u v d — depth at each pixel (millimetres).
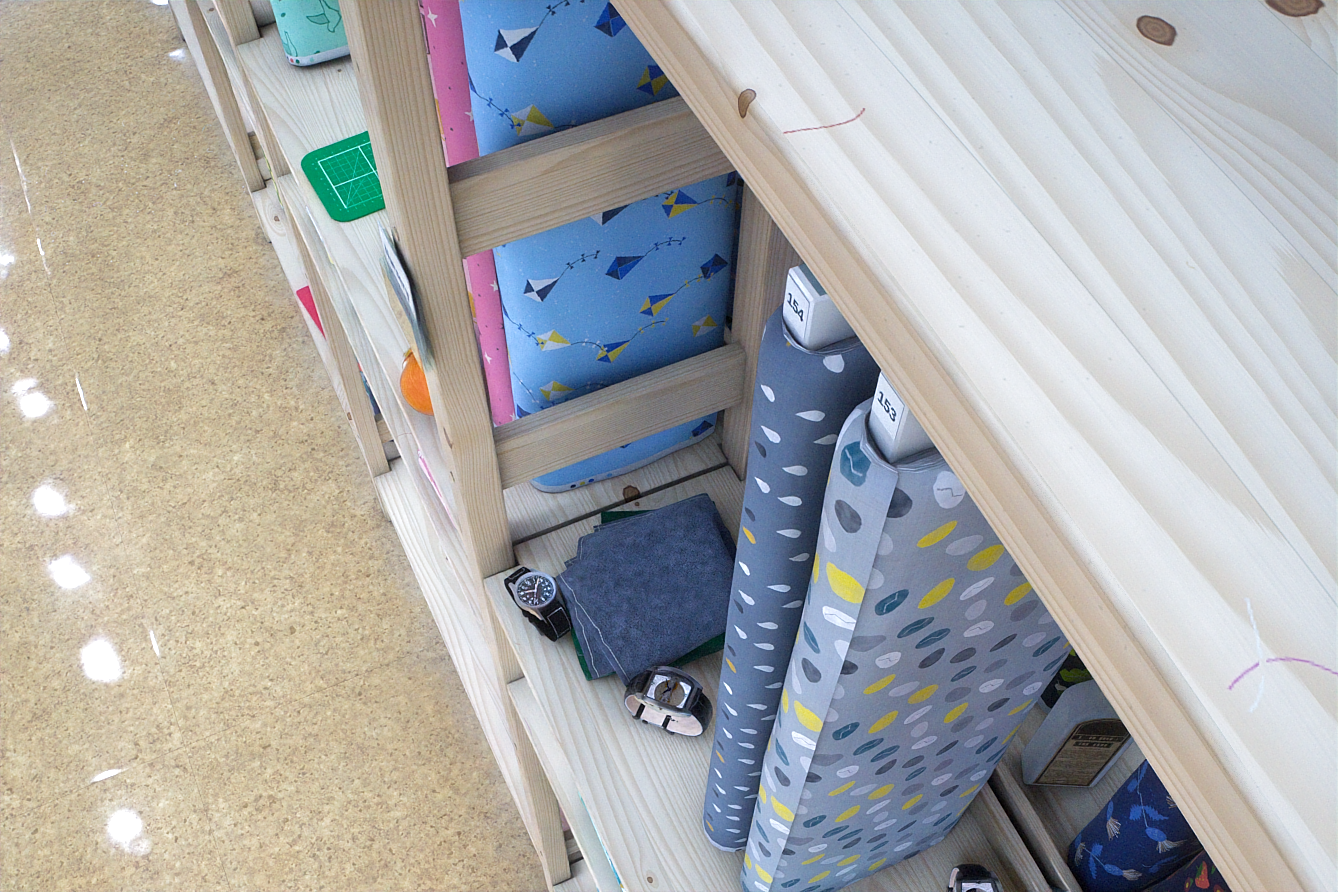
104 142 2793
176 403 2452
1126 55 235
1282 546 187
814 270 234
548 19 672
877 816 792
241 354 2501
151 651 2217
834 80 232
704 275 921
